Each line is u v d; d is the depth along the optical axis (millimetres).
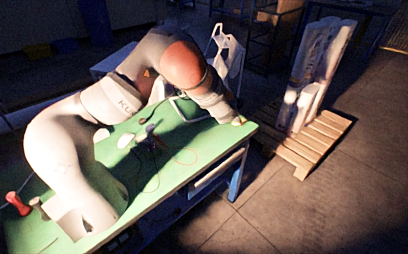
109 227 790
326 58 1798
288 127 2115
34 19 3822
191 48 561
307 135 2170
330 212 1680
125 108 586
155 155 1057
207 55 4027
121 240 1174
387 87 3158
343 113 2667
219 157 1089
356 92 3047
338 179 1917
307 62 1730
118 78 569
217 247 1483
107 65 1676
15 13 3622
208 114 1326
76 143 569
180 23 5621
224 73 2434
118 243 1185
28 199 881
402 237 1539
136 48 615
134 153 1058
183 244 1497
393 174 1961
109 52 4110
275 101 2646
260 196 1785
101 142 1135
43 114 593
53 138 545
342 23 1647
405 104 2824
